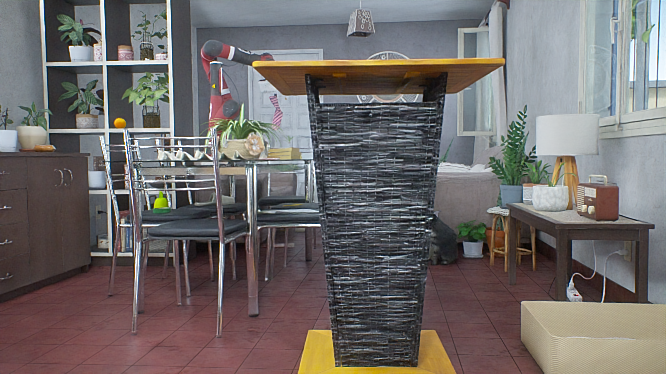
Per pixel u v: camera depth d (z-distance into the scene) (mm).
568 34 3588
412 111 1793
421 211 1840
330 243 1862
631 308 2208
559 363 1802
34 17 3936
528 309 2249
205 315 2631
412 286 1877
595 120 2734
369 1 5956
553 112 3914
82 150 4513
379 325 1899
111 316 2635
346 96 6962
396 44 6865
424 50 6834
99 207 4752
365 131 1806
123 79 4014
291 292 3060
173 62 3756
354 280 1878
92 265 3897
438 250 3797
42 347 2218
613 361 1783
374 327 1901
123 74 4014
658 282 2387
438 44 6813
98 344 2242
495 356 2066
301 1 5936
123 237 3870
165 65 3802
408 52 6855
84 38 3867
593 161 3139
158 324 2498
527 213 2706
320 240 4972
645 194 2502
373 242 1858
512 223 3186
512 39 5256
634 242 2617
